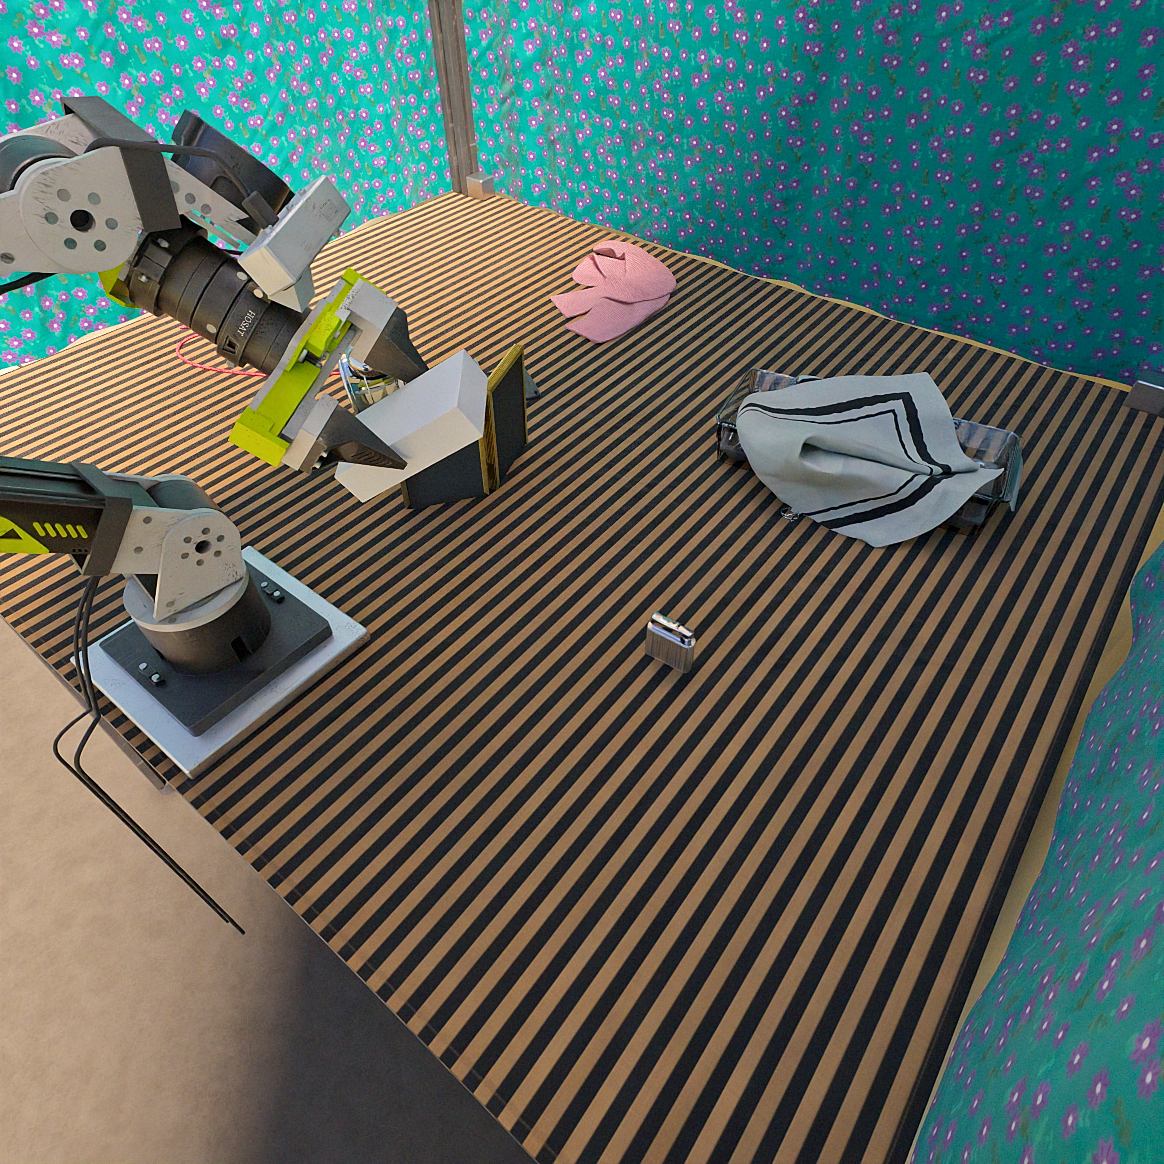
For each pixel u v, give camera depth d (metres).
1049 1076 0.322
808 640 0.700
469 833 0.572
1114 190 0.878
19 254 0.408
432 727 0.636
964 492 0.750
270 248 0.418
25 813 1.507
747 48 1.036
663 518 0.817
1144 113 0.827
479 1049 0.476
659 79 1.134
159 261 0.455
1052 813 1.131
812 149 1.064
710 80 1.089
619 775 0.605
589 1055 0.473
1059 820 0.571
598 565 0.768
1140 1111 0.248
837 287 1.150
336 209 0.471
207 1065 1.213
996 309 1.031
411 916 0.530
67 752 1.600
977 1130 0.366
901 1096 0.459
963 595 0.739
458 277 1.215
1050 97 0.869
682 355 1.050
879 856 0.560
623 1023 0.485
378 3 1.200
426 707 0.650
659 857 0.559
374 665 0.681
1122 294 0.933
